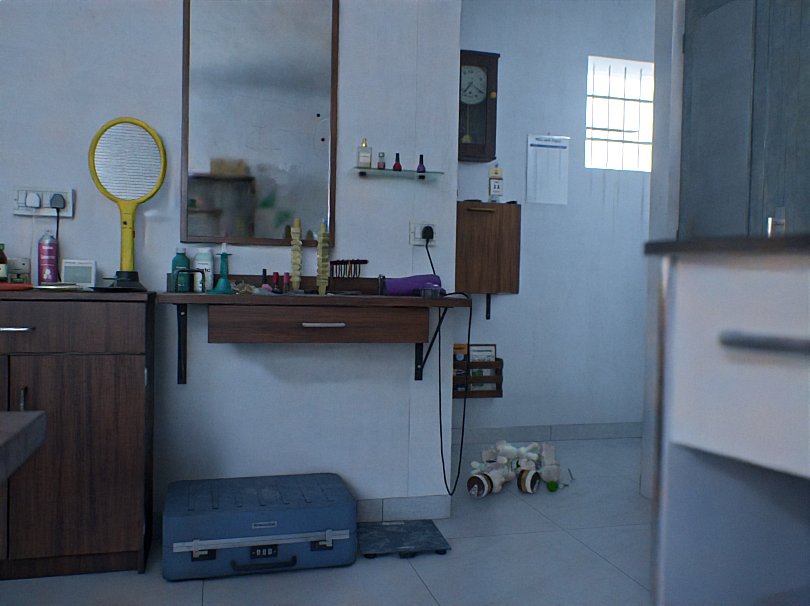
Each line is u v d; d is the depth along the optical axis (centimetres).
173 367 232.8
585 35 389.5
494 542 235.1
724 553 53.6
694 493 51.7
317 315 204.8
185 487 224.1
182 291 224.1
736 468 53.9
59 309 194.6
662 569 50.5
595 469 331.9
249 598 190.0
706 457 52.2
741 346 42.6
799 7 221.1
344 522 209.8
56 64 220.9
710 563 52.8
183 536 197.4
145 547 207.4
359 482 250.2
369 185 247.6
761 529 55.5
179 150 231.0
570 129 389.1
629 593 198.0
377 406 251.0
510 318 383.7
